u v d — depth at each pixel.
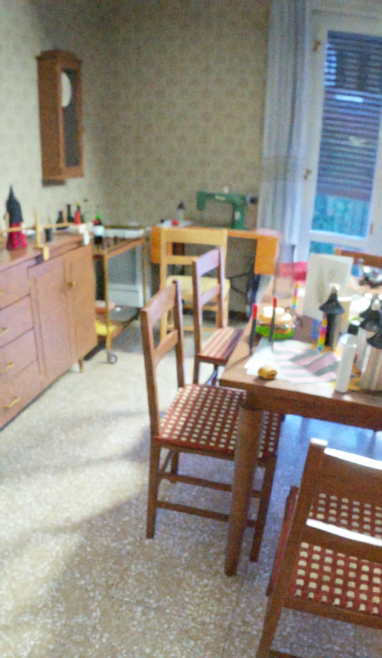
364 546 0.815
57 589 1.567
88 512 1.884
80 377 2.867
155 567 1.658
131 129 3.124
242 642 1.411
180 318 1.608
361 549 0.822
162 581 1.607
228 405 1.652
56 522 1.833
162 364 3.031
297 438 2.348
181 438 1.480
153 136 3.118
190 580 1.612
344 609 0.969
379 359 1.044
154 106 2.975
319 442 0.737
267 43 2.488
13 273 1.884
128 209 3.518
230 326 3.653
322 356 1.154
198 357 2.028
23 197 2.482
